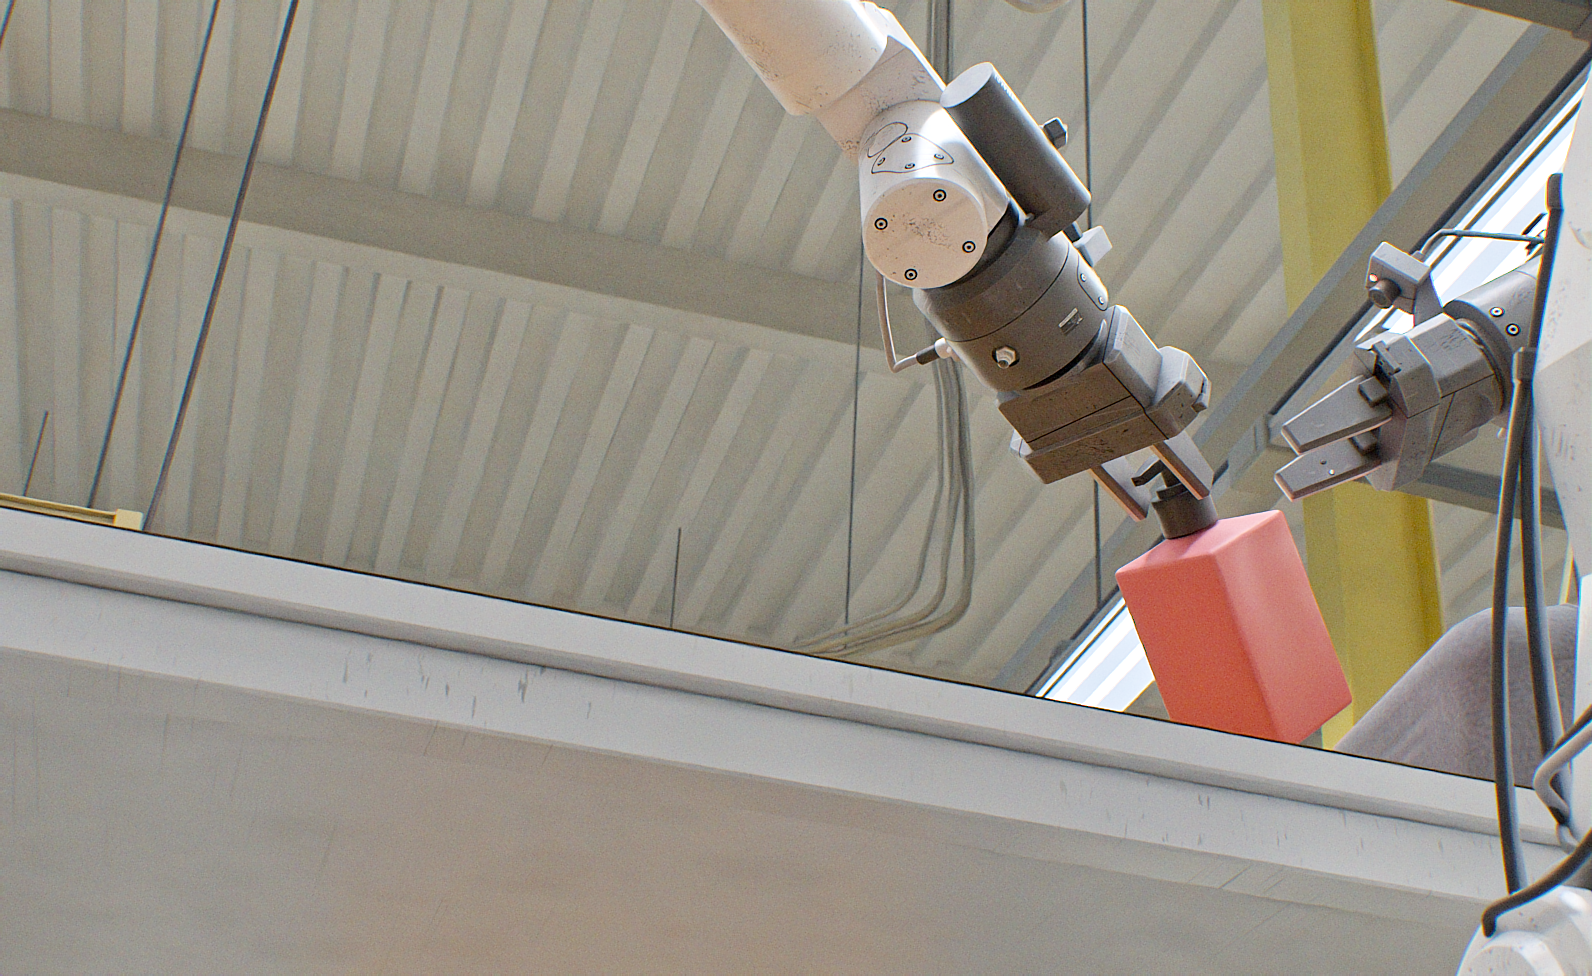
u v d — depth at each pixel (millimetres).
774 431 11481
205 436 11931
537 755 803
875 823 840
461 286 9863
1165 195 9821
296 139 9720
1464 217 3918
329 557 12856
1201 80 9079
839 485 12035
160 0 9006
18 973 1137
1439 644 1391
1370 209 6473
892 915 1006
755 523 12424
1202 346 10754
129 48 9236
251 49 9308
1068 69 9164
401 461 11915
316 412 11544
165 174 9651
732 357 11053
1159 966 1045
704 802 831
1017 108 1175
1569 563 2804
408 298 10764
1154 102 9309
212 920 1056
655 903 1008
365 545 12857
